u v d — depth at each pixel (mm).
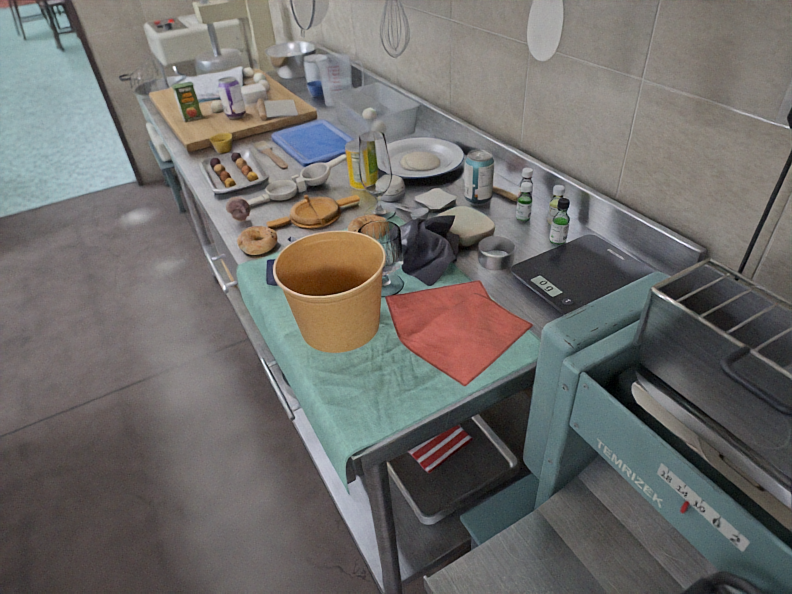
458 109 1478
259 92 1789
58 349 2218
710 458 594
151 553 1530
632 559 726
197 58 2310
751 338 616
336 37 2006
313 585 1436
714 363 582
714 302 645
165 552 1530
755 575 515
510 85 1258
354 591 1418
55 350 2215
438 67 1491
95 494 1687
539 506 866
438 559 1257
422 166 1397
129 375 2079
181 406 1943
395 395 828
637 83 962
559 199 1064
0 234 2976
